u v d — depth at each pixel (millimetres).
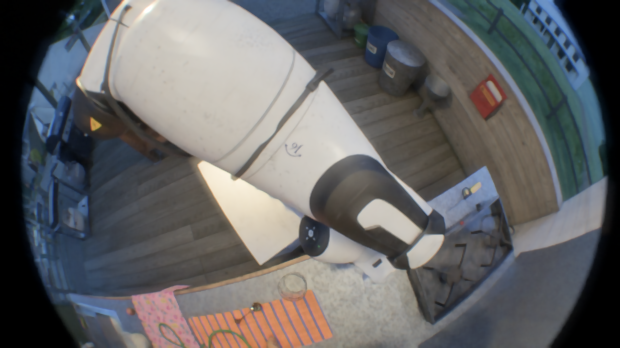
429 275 715
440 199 859
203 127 106
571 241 260
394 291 633
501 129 1130
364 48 2202
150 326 531
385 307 615
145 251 1459
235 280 643
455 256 734
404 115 1907
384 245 187
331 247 283
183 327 559
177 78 83
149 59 71
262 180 146
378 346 561
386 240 182
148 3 85
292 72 122
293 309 614
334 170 138
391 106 1936
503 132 1118
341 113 149
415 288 737
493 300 575
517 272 599
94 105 86
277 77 114
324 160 139
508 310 410
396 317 599
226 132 112
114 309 514
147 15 60
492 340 324
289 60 121
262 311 608
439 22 1233
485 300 630
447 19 1131
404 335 570
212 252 1503
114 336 489
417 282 681
